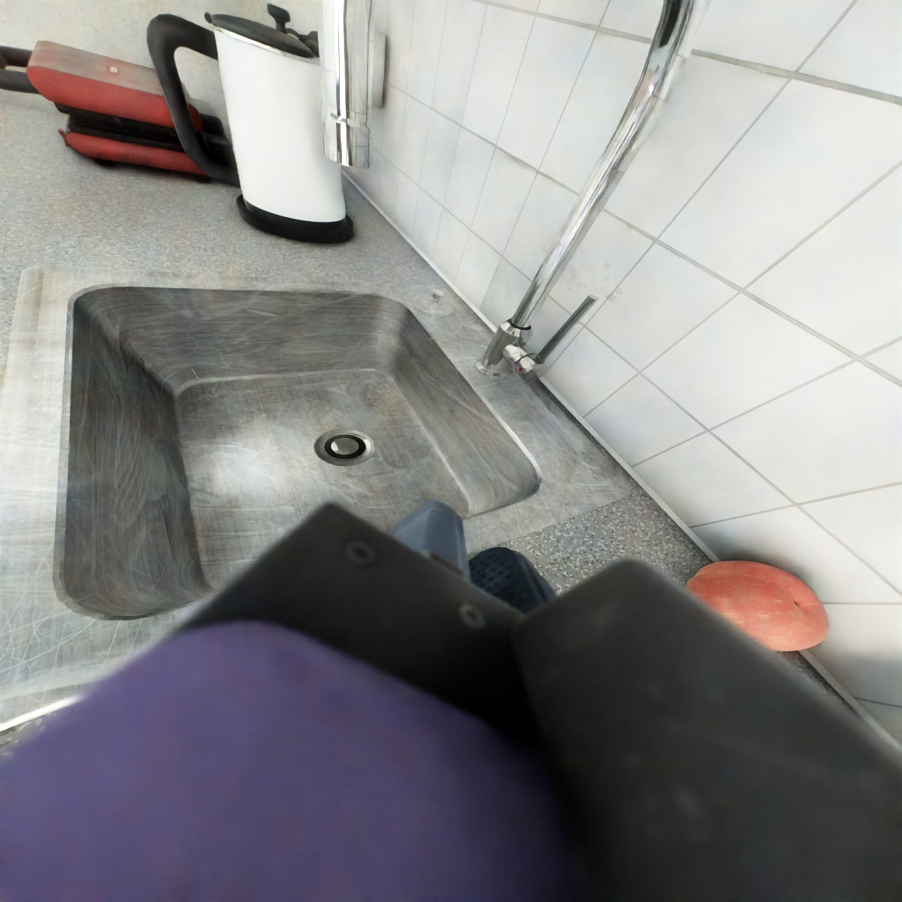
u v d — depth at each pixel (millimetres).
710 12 201
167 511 321
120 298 353
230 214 505
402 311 481
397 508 439
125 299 357
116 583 220
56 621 171
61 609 175
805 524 245
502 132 358
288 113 387
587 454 362
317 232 501
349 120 149
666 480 329
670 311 275
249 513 386
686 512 322
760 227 213
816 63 175
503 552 104
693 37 165
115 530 241
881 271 179
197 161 438
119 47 546
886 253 176
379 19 472
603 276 314
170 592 264
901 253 172
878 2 155
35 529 194
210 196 526
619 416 351
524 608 77
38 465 215
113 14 517
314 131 412
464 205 449
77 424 249
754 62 192
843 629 246
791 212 200
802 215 196
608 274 309
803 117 184
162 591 256
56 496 207
